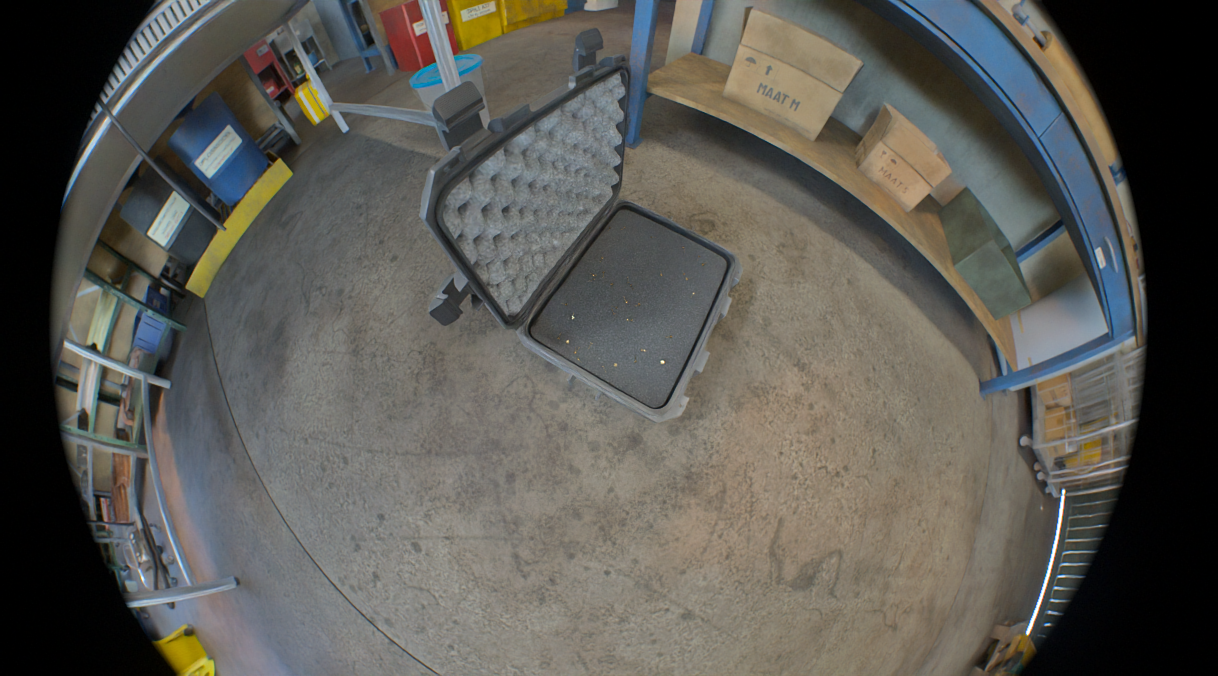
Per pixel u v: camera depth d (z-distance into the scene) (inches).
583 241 22.78
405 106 43.08
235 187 25.83
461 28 50.32
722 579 17.50
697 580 17.58
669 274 22.41
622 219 24.35
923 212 24.86
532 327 20.41
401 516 18.54
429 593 15.96
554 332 20.34
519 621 15.77
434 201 8.48
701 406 23.30
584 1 75.44
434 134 37.50
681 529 19.42
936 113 18.84
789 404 23.36
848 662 10.73
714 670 13.36
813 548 17.93
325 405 21.51
